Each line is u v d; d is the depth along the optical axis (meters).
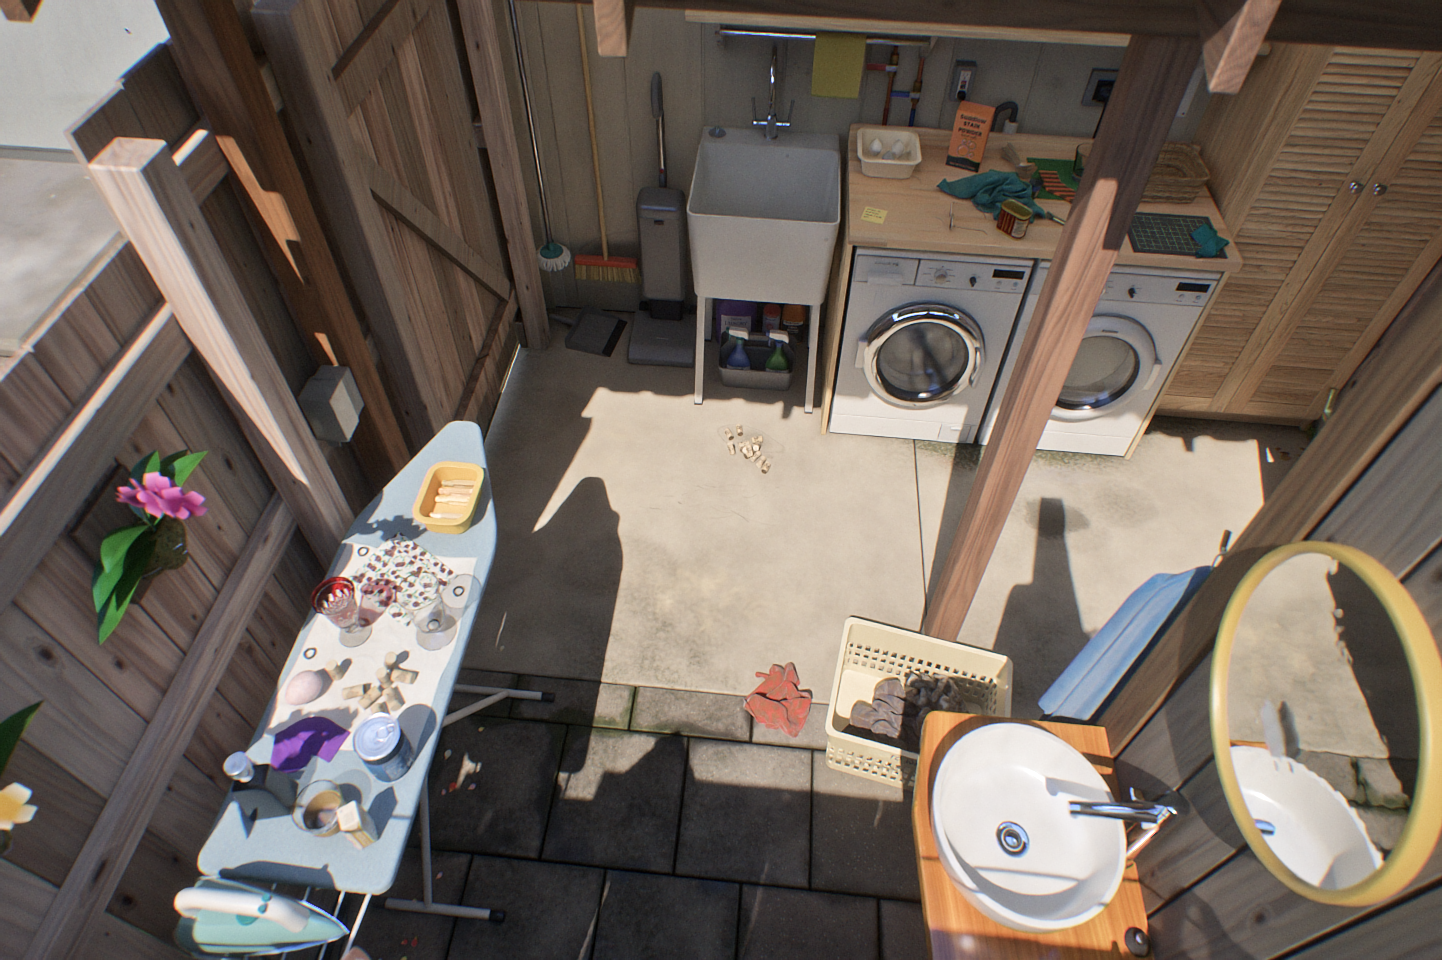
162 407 1.558
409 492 2.066
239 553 1.820
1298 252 2.865
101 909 1.448
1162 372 3.022
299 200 1.734
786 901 2.327
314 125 1.829
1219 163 2.849
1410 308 2.969
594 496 3.207
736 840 2.427
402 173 2.460
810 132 3.176
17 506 1.233
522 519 3.135
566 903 2.317
